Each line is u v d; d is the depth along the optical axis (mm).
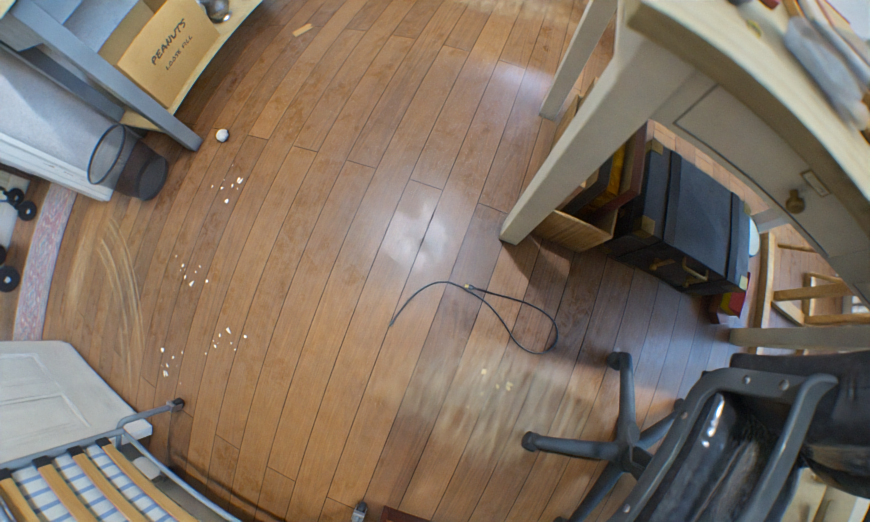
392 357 865
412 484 818
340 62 991
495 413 841
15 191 925
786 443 171
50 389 565
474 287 874
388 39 1001
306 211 920
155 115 700
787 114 121
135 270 914
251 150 954
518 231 771
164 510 427
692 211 655
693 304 862
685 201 659
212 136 970
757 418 278
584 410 834
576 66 672
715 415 340
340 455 832
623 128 292
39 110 463
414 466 826
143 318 891
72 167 696
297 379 861
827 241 214
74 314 901
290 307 886
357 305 883
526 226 717
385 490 817
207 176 948
